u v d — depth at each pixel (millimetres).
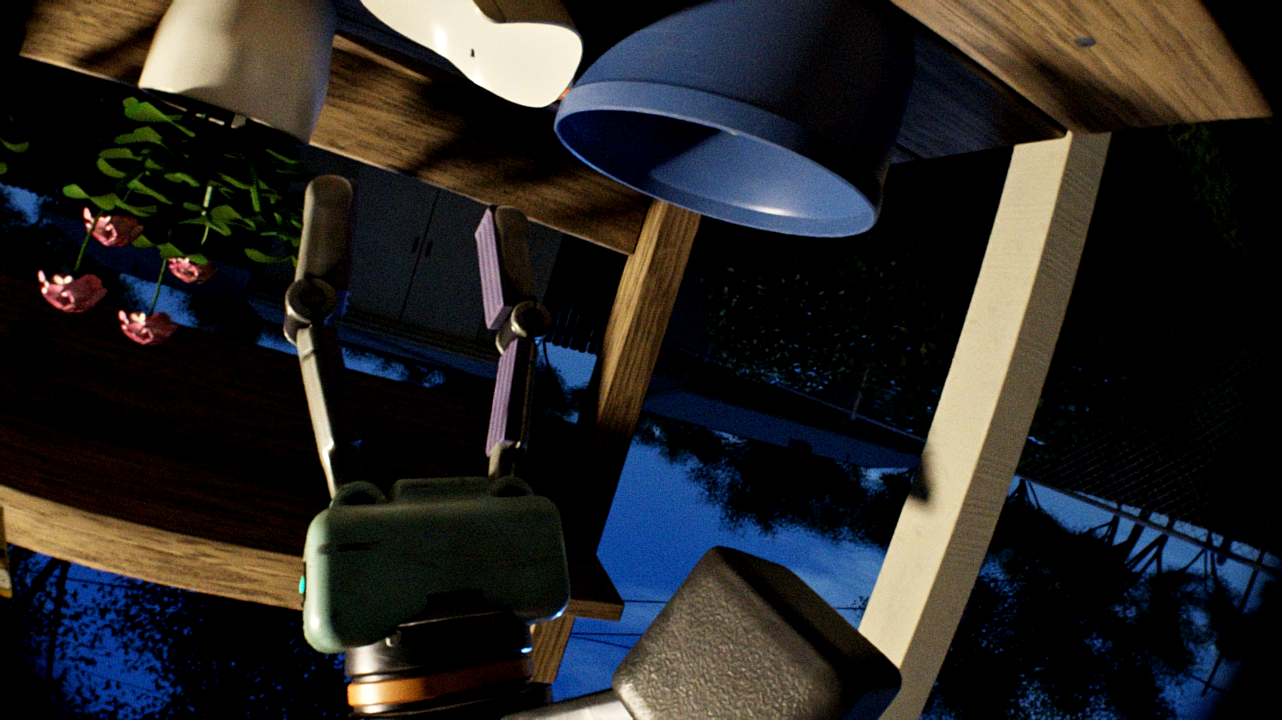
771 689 61
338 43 514
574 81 282
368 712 108
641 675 70
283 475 573
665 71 237
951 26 236
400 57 508
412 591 114
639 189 388
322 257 147
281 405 564
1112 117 252
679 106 232
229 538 435
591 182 634
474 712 104
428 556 119
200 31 346
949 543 764
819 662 60
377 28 455
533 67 289
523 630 125
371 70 548
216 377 541
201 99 352
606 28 263
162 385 525
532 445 654
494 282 172
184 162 366
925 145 360
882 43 244
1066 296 775
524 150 606
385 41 476
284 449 570
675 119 388
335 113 543
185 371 530
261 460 564
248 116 371
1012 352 753
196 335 530
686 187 396
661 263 622
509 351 165
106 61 468
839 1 232
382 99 555
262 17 362
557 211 626
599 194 638
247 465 560
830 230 347
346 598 108
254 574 575
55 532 504
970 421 781
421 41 323
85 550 516
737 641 65
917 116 326
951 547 766
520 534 130
